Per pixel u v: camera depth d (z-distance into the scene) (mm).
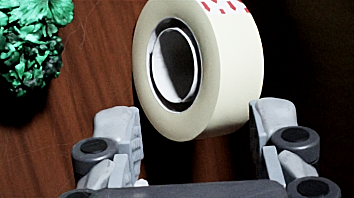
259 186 111
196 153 310
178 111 265
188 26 251
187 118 257
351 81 246
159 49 272
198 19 246
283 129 197
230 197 109
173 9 257
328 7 242
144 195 112
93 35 272
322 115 264
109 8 274
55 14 234
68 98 270
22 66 231
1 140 257
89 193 174
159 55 273
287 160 183
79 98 273
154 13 267
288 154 186
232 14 248
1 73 233
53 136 269
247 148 310
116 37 278
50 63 239
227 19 245
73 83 270
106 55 277
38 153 267
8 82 234
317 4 246
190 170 310
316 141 190
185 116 257
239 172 322
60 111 269
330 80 254
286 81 274
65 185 276
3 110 256
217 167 318
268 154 187
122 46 280
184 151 306
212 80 243
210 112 245
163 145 299
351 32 238
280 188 111
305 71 263
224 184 113
